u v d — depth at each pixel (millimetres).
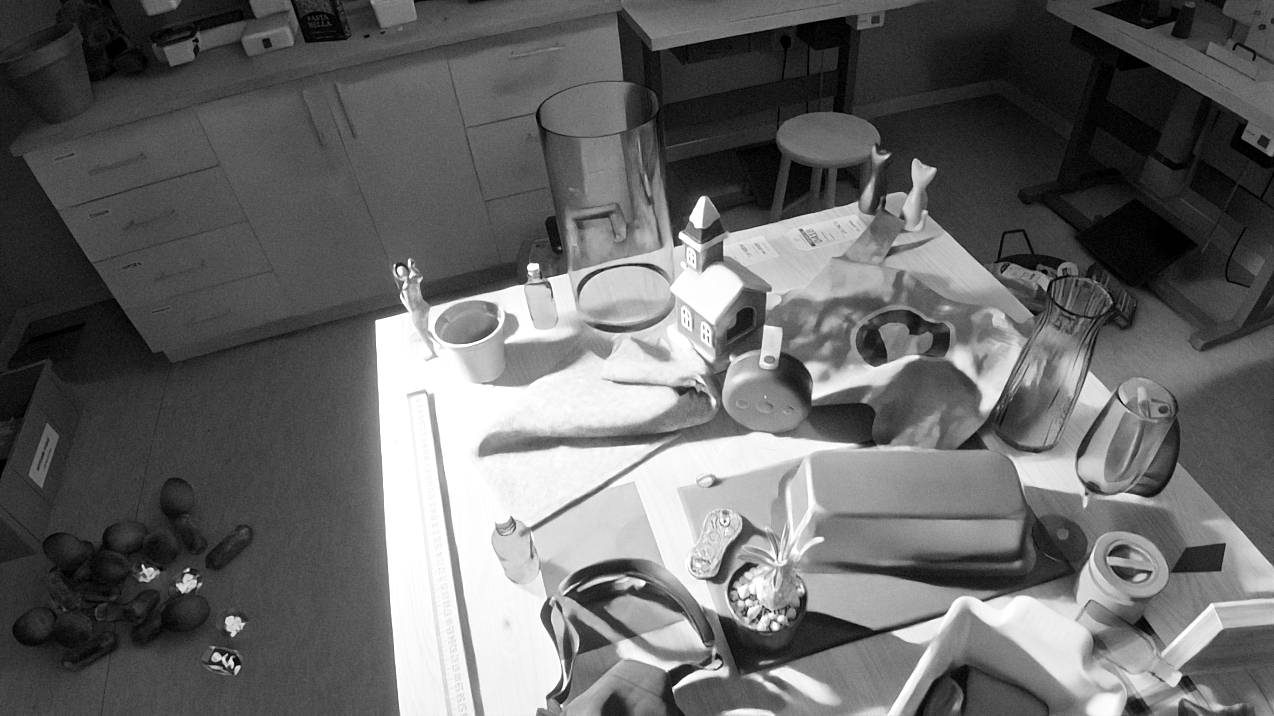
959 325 935
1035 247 2497
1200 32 1979
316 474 2028
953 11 3003
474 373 944
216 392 2303
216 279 2213
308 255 2258
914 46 3069
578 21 2025
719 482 818
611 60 2129
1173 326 2169
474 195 2292
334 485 1995
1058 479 784
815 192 2521
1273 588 662
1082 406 853
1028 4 2999
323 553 1839
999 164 2897
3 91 2138
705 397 888
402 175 2177
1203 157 2396
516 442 877
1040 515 754
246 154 1990
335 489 1985
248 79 1844
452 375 979
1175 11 2100
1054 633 570
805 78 2691
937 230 1124
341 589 1761
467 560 774
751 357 821
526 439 880
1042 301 2234
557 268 2126
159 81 1927
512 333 1030
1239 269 2336
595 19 2035
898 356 933
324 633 1679
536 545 780
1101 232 2404
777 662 669
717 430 874
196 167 1968
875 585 715
